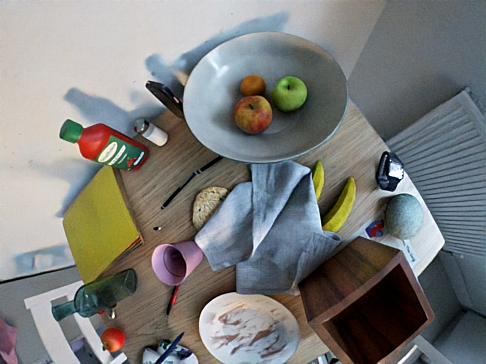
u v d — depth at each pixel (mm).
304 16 361
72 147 239
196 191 311
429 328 824
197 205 294
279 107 296
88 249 258
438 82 468
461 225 607
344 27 476
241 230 284
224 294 255
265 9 292
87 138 179
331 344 148
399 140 779
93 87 198
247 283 265
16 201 162
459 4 228
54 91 141
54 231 326
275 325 255
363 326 215
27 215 206
